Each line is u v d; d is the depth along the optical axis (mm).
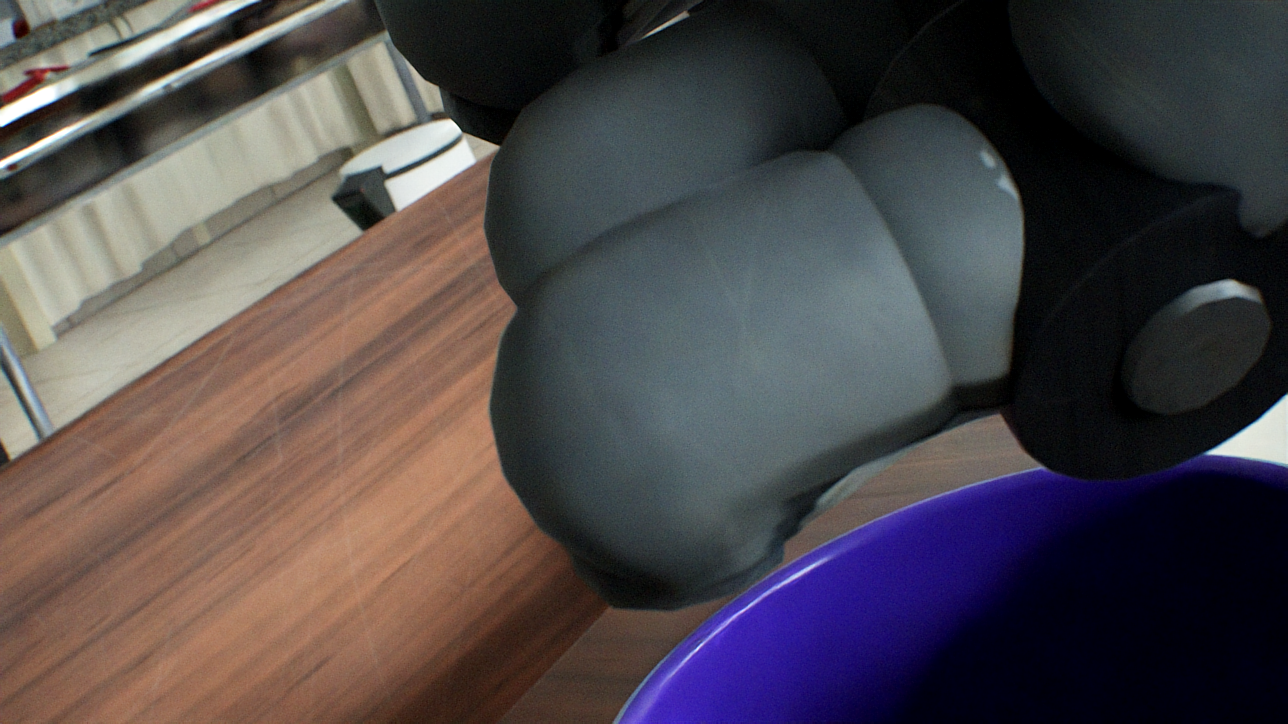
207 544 428
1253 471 195
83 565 404
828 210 51
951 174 50
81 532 406
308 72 3870
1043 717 236
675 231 52
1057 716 235
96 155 3393
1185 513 209
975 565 224
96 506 410
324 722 438
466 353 500
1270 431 334
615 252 52
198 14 3616
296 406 456
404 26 71
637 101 63
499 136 75
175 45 3561
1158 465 55
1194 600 221
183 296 5569
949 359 50
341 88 6890
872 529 219
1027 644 232
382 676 453
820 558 217
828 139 62
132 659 407
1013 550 222
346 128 6854
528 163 63
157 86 3519
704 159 62
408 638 462
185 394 435
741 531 51
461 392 495
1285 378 54
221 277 5610
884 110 56
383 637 456
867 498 384
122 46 3747
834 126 62
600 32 72
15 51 5725
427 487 478
